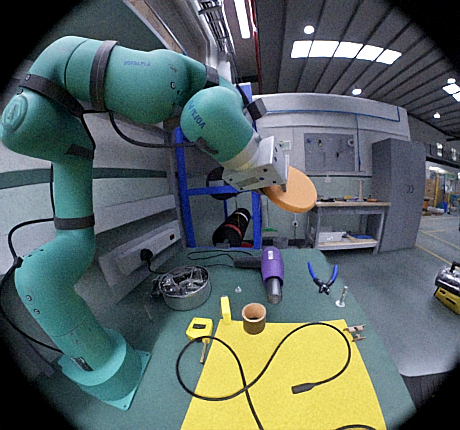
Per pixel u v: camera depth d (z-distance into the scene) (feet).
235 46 4.967
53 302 0.283
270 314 1.069
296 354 0.693
